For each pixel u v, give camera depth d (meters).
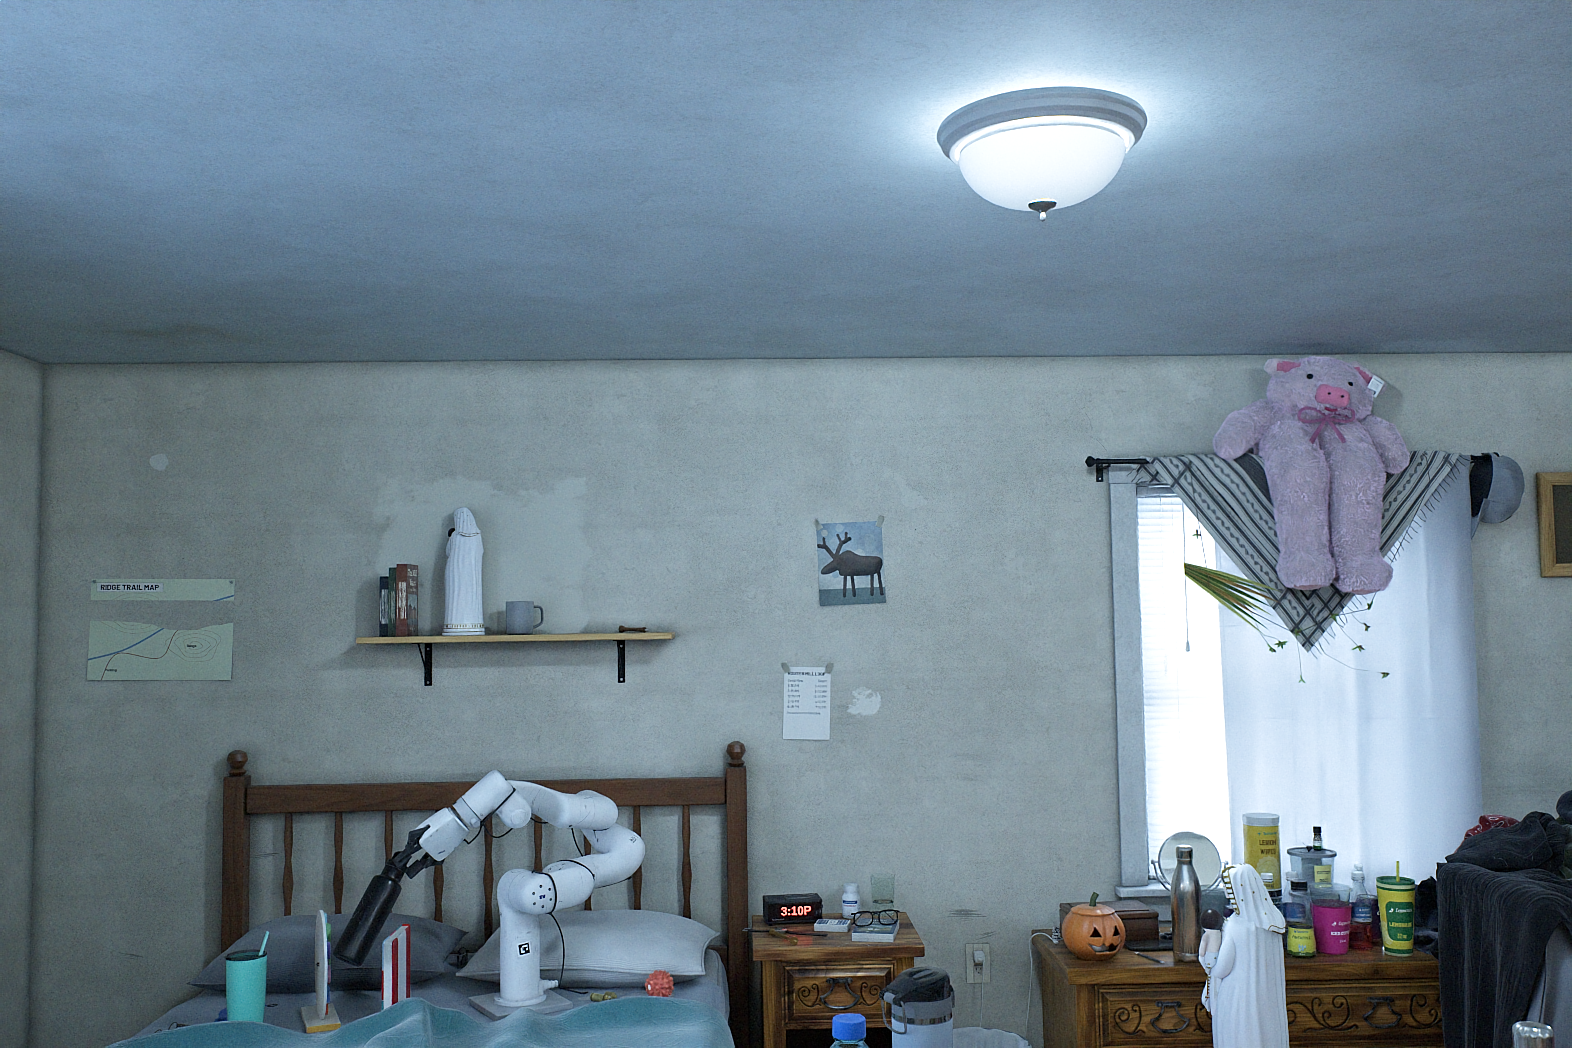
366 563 4.090
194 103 2.045
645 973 3.453
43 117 2.095
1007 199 2.163
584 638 3.908
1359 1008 3.604
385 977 3.182
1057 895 4.093
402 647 4.077
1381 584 3.872
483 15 1.758
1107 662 4.143
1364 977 3.600
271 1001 3.420
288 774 4.043
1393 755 4.038
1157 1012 3.586
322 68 1.921
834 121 2.155
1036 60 1.927
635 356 4.097
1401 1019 3.605
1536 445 4.230
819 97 2.053
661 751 4.082
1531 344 4.113
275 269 3.006
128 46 1.840
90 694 4.039
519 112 2.098
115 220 2.632
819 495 4.148
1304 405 3.961
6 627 3.873
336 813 3.982
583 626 4.099
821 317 3.583
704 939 3.719
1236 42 1.876
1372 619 4.050
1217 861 3.964
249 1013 3.114
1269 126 2.205
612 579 4.111
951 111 2.119
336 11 1.741
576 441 4.134
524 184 2.448
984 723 4.119
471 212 2.613
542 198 2.531
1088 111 2.033
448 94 2.022
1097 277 3.177
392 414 4.121
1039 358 4.197
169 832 4.021
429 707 4.069
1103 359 4.204
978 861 4.092
